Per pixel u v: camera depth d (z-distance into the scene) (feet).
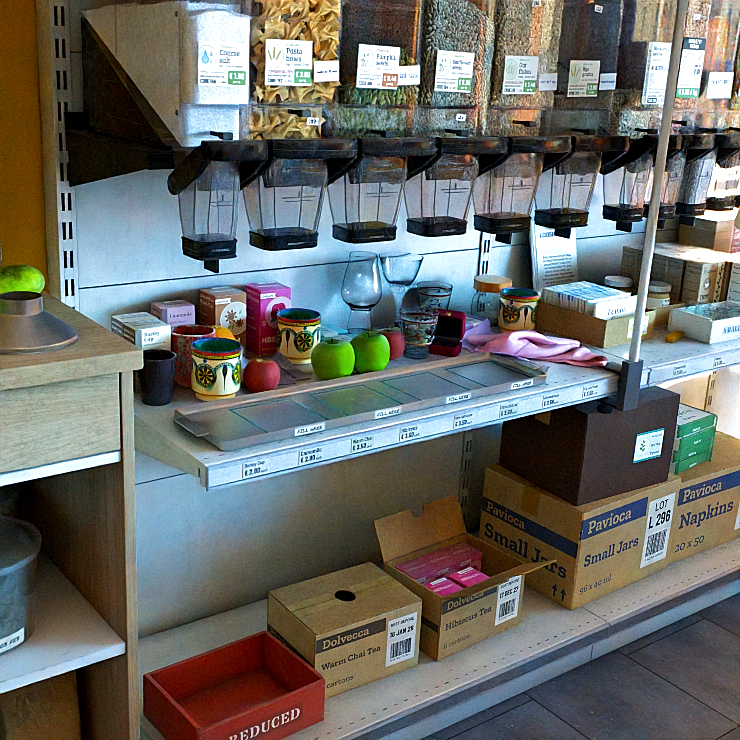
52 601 5.251
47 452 4.399
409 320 6.540
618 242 8.783
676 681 7.426
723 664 7.668
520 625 7.295
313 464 5.226
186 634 6.958
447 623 6.765
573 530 7.376
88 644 4.904
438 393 5.993
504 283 7.434
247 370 5.802
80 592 5.354
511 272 8.092
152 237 6.149
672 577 8.090
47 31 5.477
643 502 7.741
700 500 8.290
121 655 5.008
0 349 4.287
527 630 7.237
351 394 5.893
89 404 4.455
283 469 5.132
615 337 7.197
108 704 5.261
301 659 6.238
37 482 5.658
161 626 6.987
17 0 5.520
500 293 7.333
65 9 5.461
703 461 8.466
